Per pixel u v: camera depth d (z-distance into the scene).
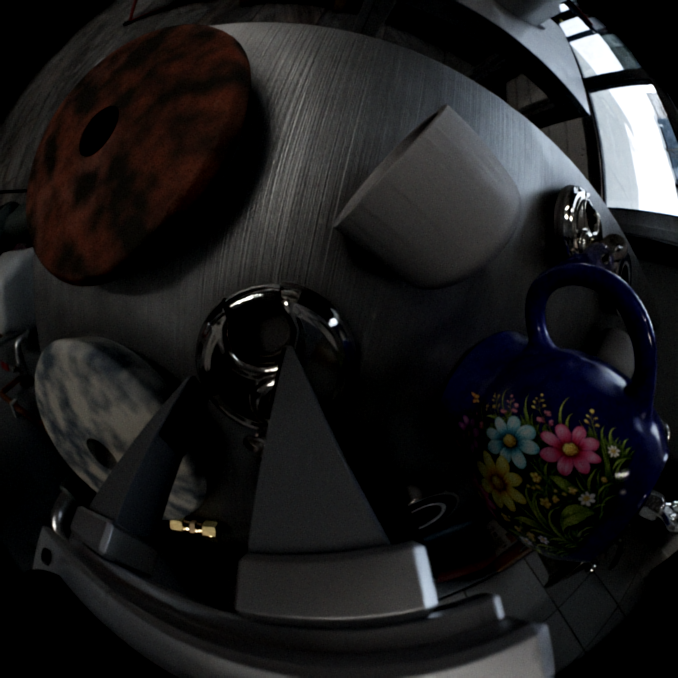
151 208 0.059
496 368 0.111
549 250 0.121
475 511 0.205
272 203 0.090
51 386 0.064
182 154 0.055
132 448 0.057
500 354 0.115
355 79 0.075
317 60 0.068
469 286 0.118
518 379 0.091
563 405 0.065
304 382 0.065
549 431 0.064
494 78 0.721
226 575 0.128
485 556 0.182
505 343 0.120
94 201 0.050
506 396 0.091
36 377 0.060
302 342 0.091
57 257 0.051
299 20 0.496
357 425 0.132
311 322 0.089
